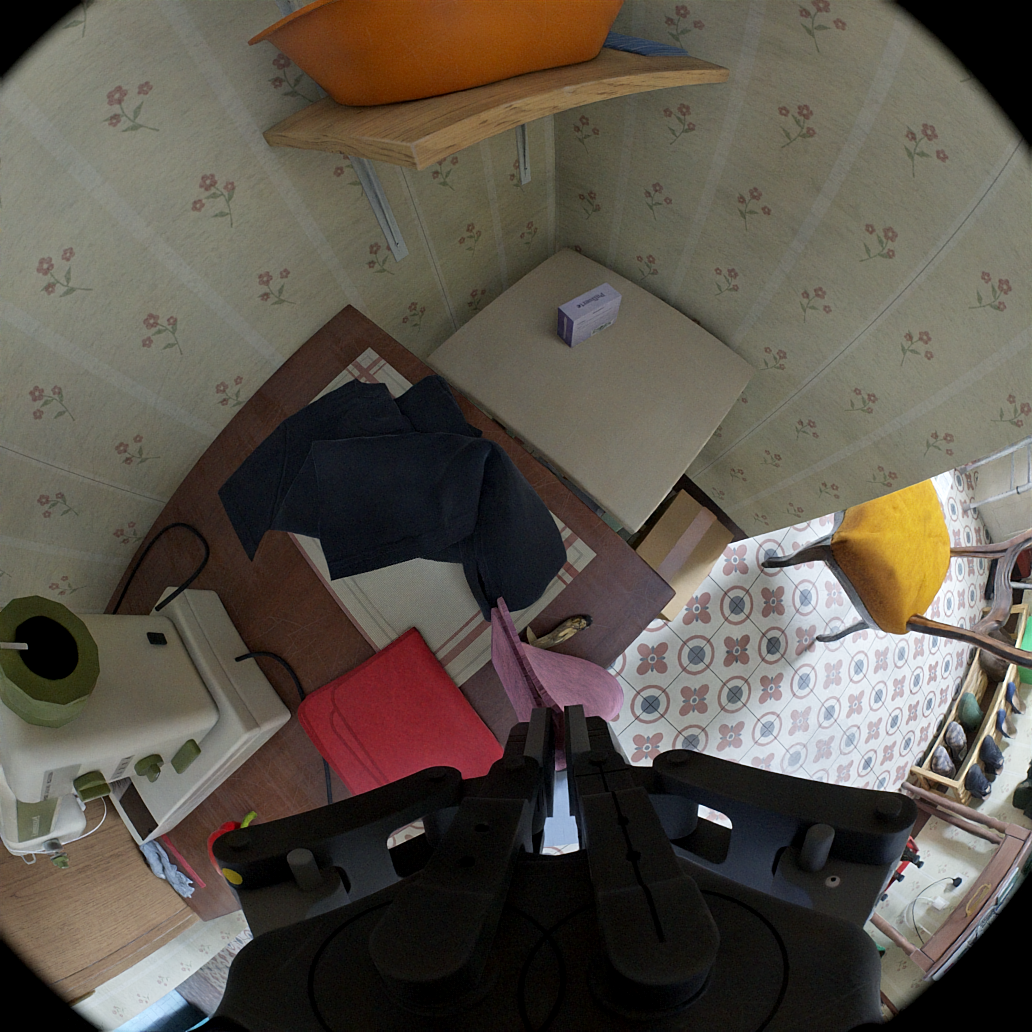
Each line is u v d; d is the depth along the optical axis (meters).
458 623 0.312
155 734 0.168
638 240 0.467
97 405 0.241
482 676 0.300
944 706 0.632
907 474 0.322
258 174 0.214
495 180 0.405
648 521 1.033
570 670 0.219
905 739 0.663
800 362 0.396
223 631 0.310
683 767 0.061
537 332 0.516
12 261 0.079
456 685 0.300
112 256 0.164
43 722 0.086
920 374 0.228
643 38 0.161
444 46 0.095
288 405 0.393
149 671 0.200
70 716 0.105
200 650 0.263
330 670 0.318
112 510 0.326
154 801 0.228
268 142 0.189
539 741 0.090
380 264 0.410
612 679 0.250
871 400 0.322
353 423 0.366
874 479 0.390
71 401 0.210
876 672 0.778
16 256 0.080
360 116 0.143
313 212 0.290
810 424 0.455
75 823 0.130
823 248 0.245
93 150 0.079
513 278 0.621
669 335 0.488
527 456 0.338
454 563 0.325
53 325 0.151
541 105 0.131
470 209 0.427
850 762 0.715
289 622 0.334
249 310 0.326
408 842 0.067
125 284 0.193
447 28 0.083
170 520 0.388
